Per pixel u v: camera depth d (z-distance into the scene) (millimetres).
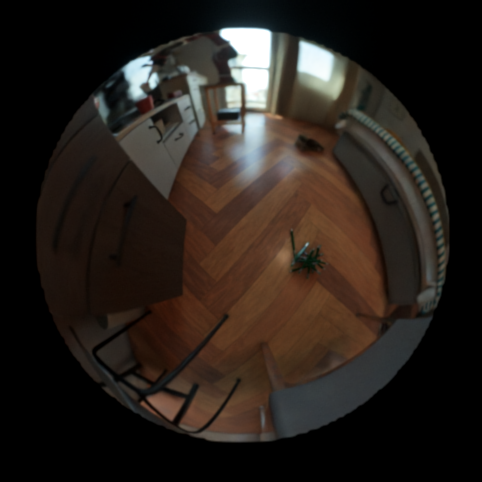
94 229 109
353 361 109
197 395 230
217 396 241
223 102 1174
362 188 613
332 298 445
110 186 133
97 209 108
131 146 231
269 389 267
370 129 281
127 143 206
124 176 167
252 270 513
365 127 328
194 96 554
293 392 96
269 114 1321
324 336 375
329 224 587
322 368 288
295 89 712
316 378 123
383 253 501
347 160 684
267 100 1136
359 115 290
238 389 274
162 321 418
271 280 496
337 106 738
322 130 1194
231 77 407
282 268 513
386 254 432
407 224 245
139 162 298
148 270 256
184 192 678
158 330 396
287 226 584
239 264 524
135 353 303
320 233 568
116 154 123
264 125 1074
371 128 264
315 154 848
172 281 369
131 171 185
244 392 263
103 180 111
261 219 599
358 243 540
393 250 369
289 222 592
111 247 145
